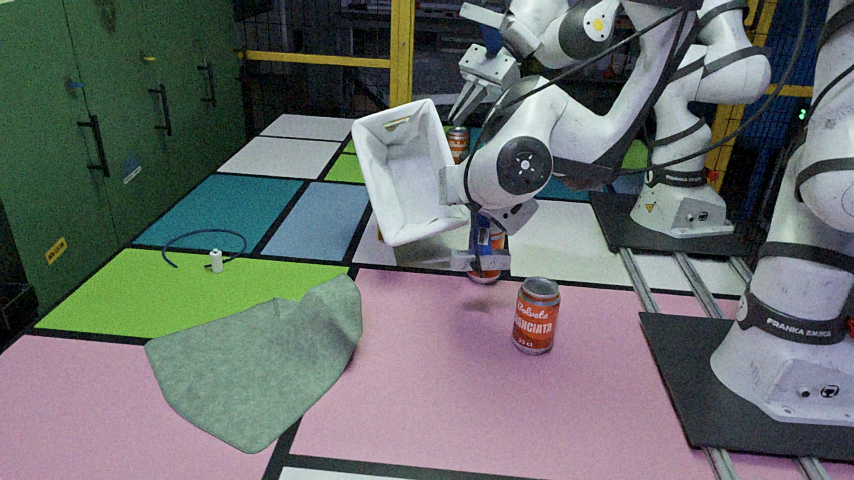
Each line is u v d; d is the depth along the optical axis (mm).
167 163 1595
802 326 743
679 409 783
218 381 788
